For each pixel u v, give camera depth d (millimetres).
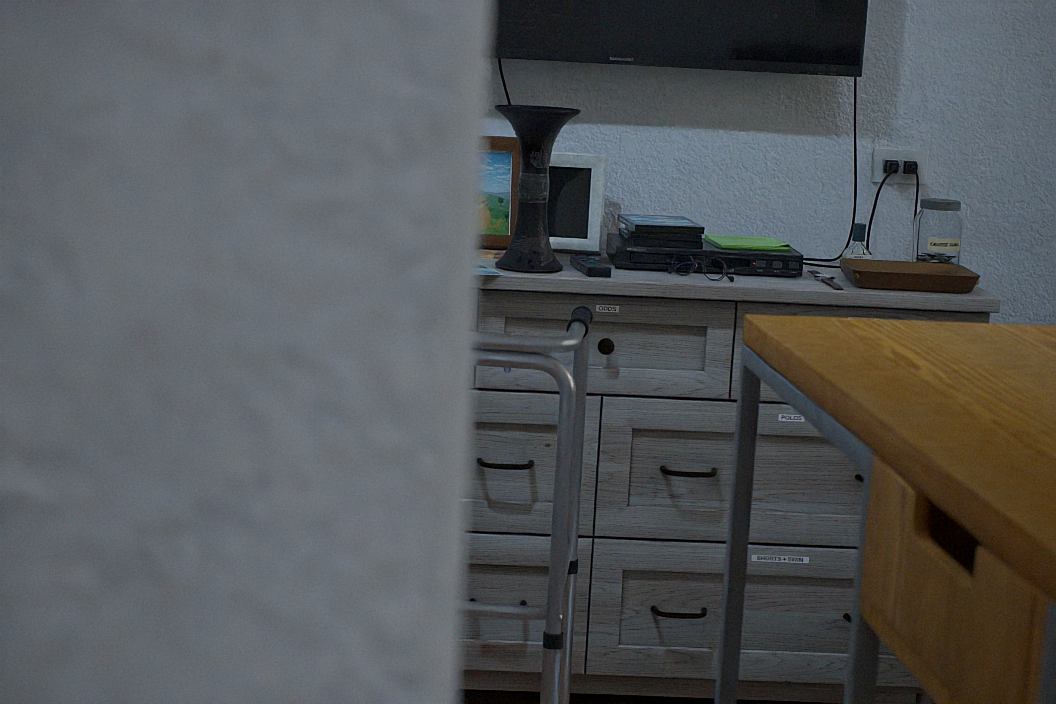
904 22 3848
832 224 3916
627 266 3571
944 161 3902
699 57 3737
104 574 692
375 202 671
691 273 3577
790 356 2042
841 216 3914
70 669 698
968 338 2182
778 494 3546
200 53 659
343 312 678
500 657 3573
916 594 1574
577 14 3712
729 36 3732
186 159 666
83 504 687
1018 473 1516
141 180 666
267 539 692
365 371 682
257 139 666
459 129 670
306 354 680
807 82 3862
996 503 1414
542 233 3481
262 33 659
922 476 1579
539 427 3504
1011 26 3858
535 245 3474
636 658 3585
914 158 3893
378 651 701
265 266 674
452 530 699
